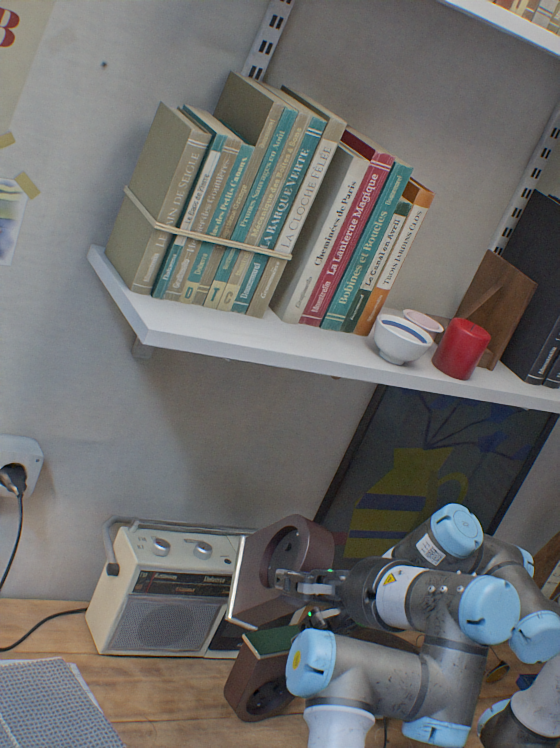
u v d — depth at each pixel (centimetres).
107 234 122.6
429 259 146.0
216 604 143.5
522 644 109.1
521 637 109.2
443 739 89.5
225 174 108.9
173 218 109.3
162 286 112.6
